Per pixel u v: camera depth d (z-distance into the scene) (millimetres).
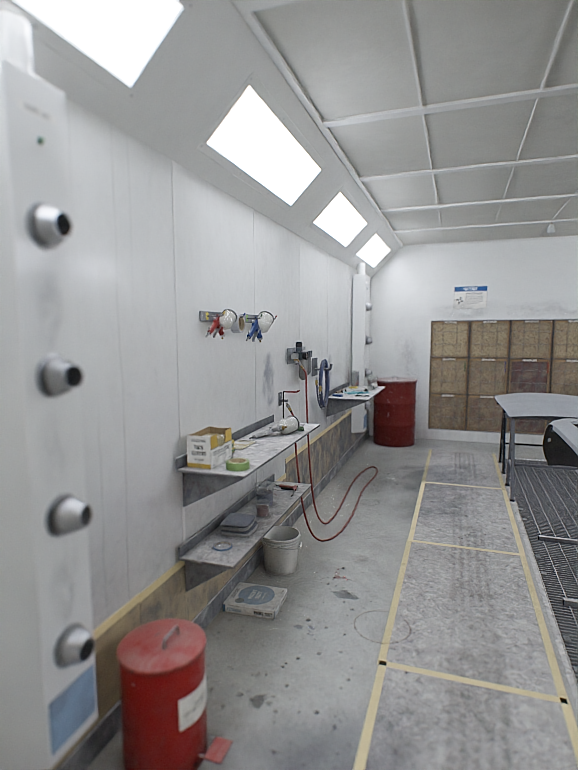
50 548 1385
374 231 5335
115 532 1886
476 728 1929
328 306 4847
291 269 3747
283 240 3556
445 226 5602
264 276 3234
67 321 1417
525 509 4285
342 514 4182
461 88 2403
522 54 2109
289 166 2939
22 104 1248
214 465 2276
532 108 2624
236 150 2442
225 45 1878
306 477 4306
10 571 1331
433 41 2011
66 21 1400
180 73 1828
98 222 1740
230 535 2536
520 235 6154
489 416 6797
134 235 1934
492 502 4456
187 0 1614
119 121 1798
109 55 1573
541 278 6387
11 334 1263
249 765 1770
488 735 1896
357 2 1770
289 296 3724
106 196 1774
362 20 1873
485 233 6018
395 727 1936
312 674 2238
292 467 3922
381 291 7051
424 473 5366
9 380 1275
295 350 3848
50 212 1281
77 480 1476
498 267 6533
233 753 1821
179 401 2284
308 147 2917
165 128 1987
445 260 6732
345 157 3319
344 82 2341
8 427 1288
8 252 1240
